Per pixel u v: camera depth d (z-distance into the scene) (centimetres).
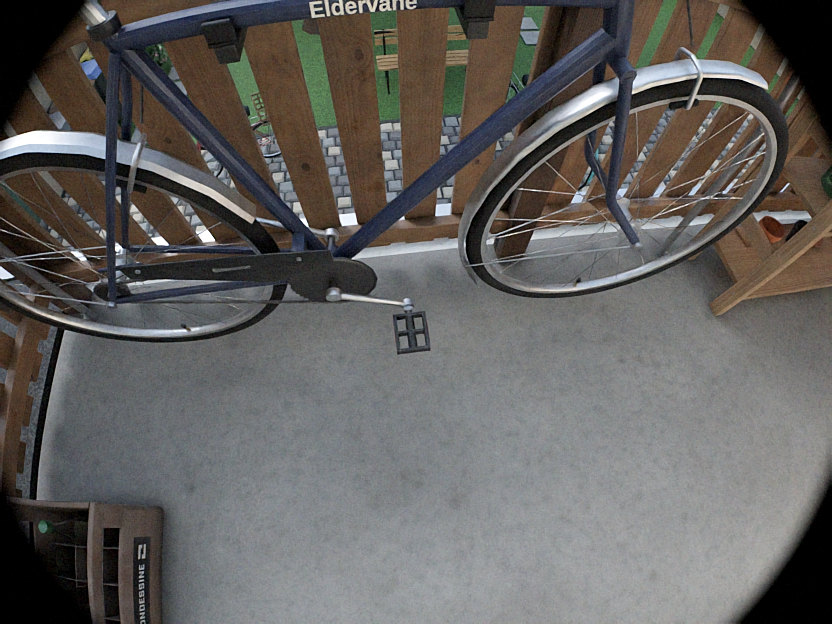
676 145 95.4
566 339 114.6
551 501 95.0
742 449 99.0
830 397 104.3
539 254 128.1
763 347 112.7
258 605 84.4
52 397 106.2
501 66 72.5
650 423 103.2
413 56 68.9
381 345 114.0
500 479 97.5
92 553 65.5
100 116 68.1
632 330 115.8
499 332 115.7
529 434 102.5
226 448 100.9
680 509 92.9
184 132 75.7
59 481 95.3
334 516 93.8
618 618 82.3
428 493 96.2
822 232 76.9
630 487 95.9
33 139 43.3
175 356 112.5
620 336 114.9
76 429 102.1
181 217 97.8
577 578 86.8
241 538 91.1
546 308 119.2
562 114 54.0
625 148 95.1
